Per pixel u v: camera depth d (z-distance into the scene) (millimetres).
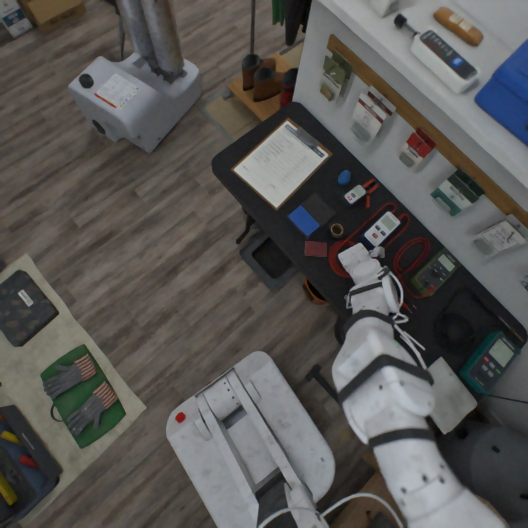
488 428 1383
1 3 1979
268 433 1183
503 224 851
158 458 1555
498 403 1532
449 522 377
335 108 1155
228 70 2212
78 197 1890
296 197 1156
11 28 2118
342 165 1205
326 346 1752
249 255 1858
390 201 1177
